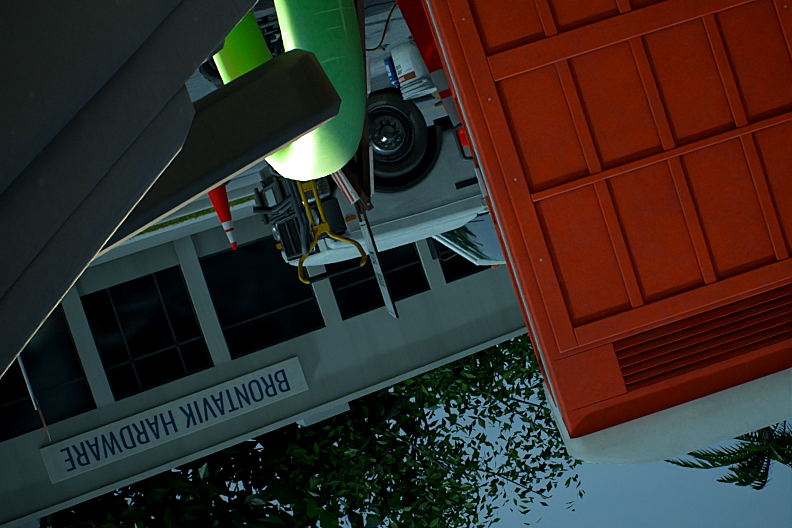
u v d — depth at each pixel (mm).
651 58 3562
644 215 3593
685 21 3545
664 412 3601
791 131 3573
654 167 3584
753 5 3549
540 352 3752
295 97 157
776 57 3559
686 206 3579
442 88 5244
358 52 369
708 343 3620
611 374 3625
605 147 3581
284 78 156
